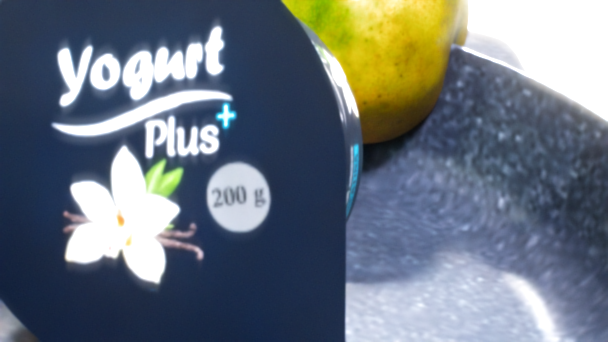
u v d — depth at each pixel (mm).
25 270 317
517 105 426
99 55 304
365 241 412
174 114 299
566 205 405
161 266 304
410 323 367
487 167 435
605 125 394
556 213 409
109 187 307
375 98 425
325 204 287
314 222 288
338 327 289
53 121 311
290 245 291
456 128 443
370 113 429
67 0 306
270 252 293
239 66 292
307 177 288
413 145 453
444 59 434
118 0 301
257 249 294
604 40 1117
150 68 300
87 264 311
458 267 405
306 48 285
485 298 388
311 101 286
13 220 317
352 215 429
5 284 320
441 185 444
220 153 295
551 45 1077
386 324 365
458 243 421
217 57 293
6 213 318
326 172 286
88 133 307
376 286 385
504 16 1140
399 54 419
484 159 435
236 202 295
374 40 417
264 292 295
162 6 297
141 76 301
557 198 409
